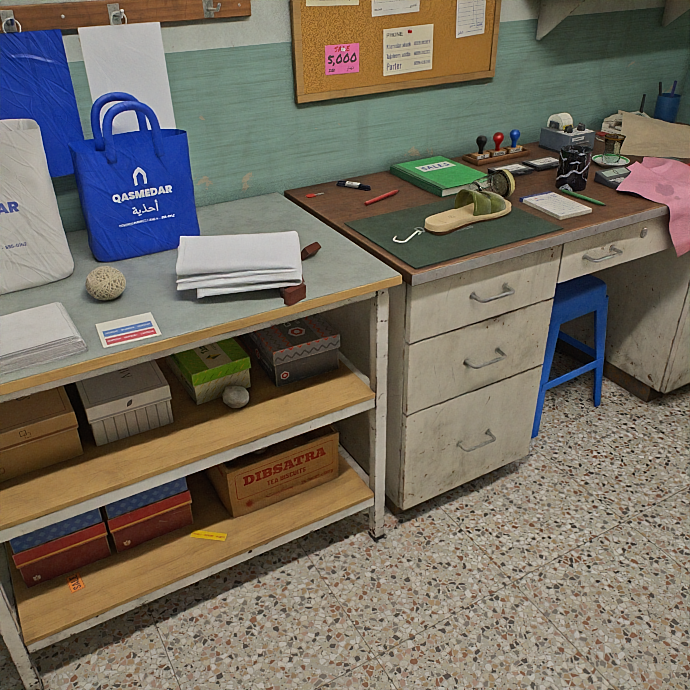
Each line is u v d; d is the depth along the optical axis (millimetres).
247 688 1459
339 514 1684
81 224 1629
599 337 2153
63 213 1597
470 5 1870
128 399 1384
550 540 1798
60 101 1442
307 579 1701
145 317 1250
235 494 1607
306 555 1766
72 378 1164
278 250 1318
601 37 2181
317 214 1711
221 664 1507
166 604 1643
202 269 1278
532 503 1913
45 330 1163
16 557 1424
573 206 1688
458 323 1563
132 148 1378
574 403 2310
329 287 1350
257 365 1657
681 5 2205
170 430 1446
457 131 2063
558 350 2599
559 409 2283
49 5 1385
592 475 2007
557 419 2237
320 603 1640
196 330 1214
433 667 1494
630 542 1788
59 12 1399
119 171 1387
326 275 1396
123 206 1422
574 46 2142
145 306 1292
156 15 1492
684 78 2466
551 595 1650
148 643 1554
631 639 1546
